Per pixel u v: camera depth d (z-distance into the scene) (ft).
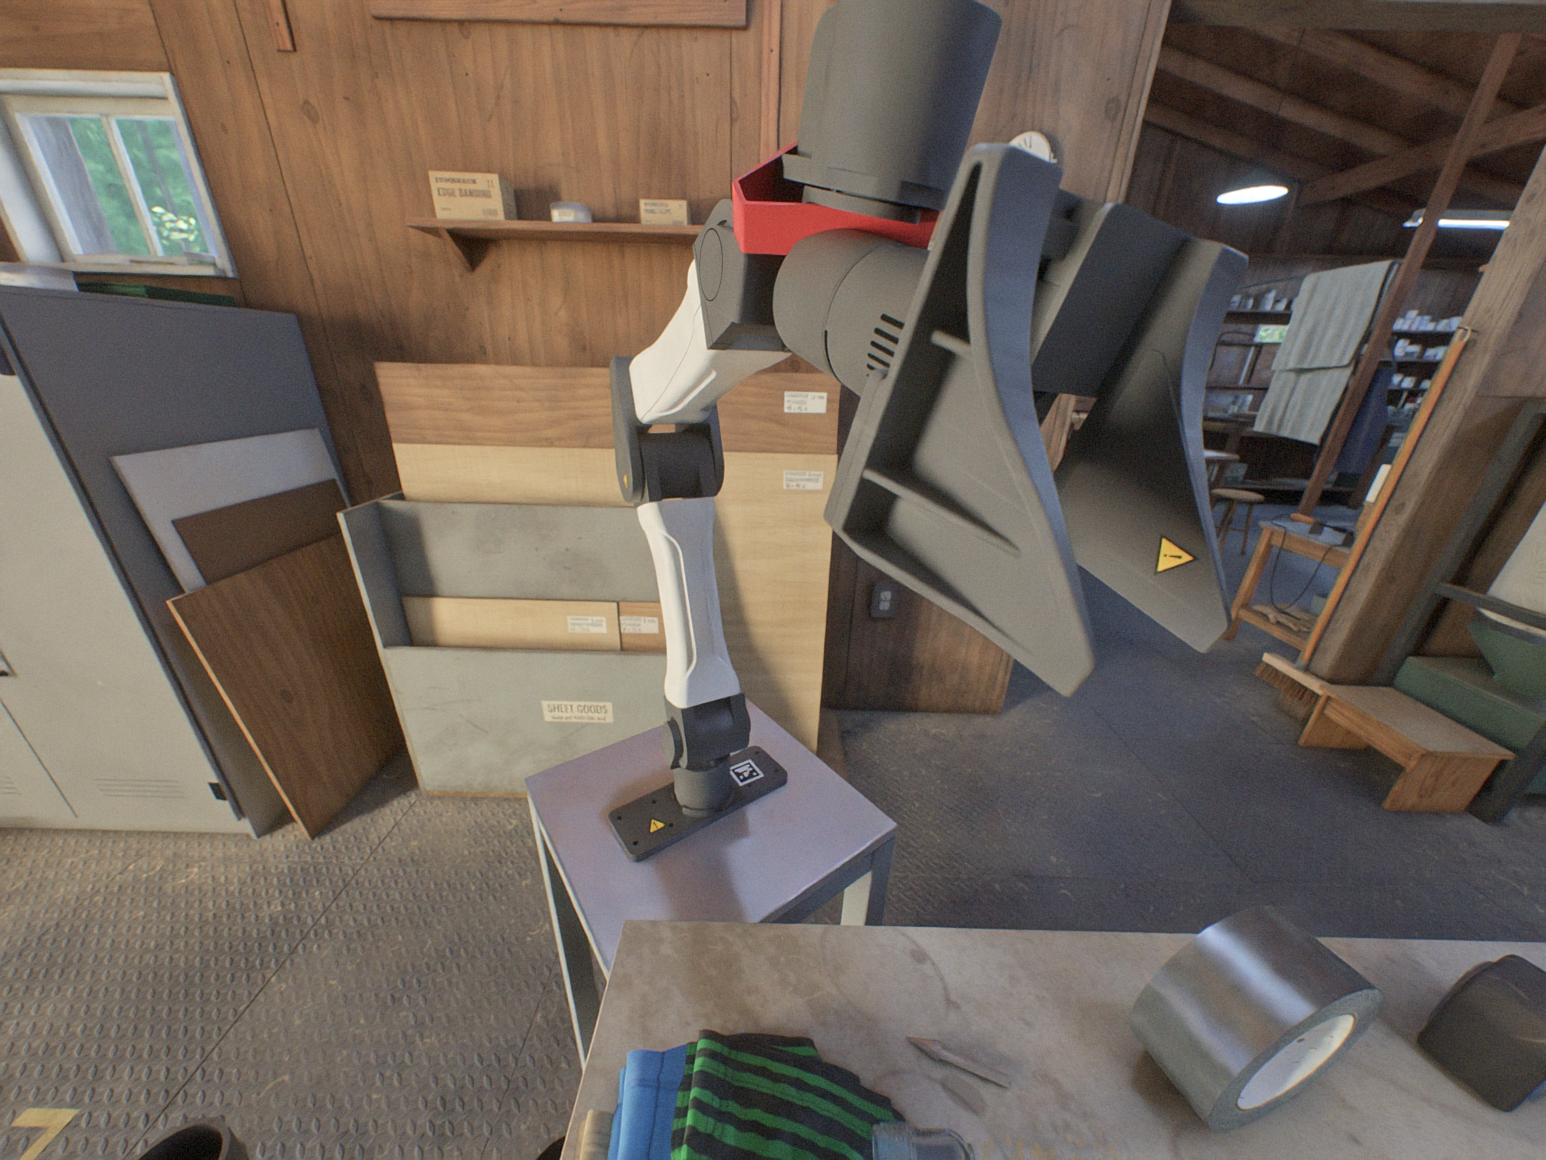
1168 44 13.292
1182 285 0.538
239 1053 3.421
